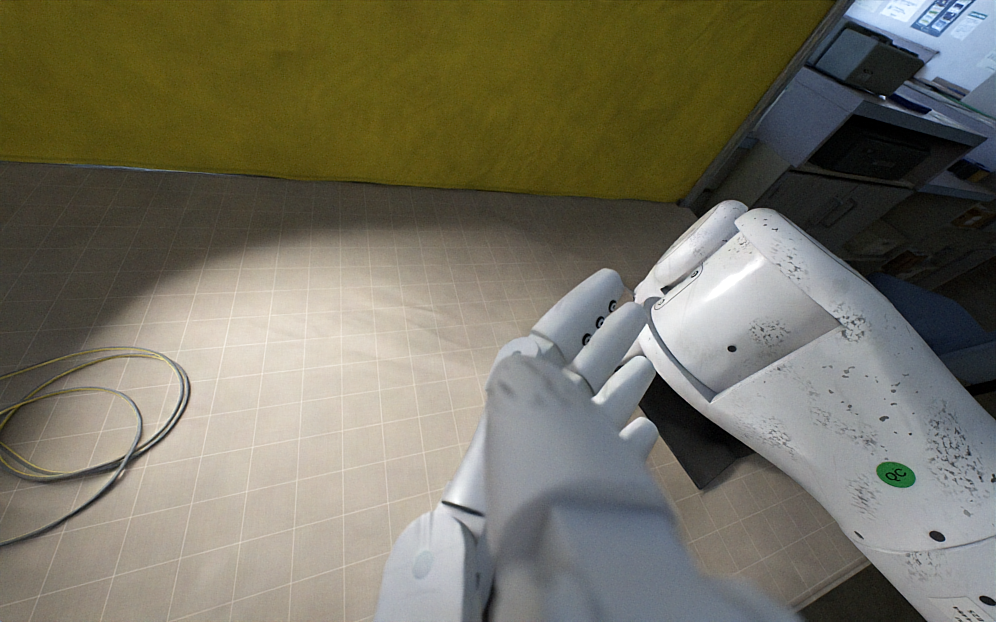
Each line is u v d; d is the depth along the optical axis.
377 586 0.323
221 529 0.320
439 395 0.454
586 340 0.090
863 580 1.237
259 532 0.325
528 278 0.636
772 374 0.161
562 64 0.608
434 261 0.600
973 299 3.103
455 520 0.059
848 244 1.812
